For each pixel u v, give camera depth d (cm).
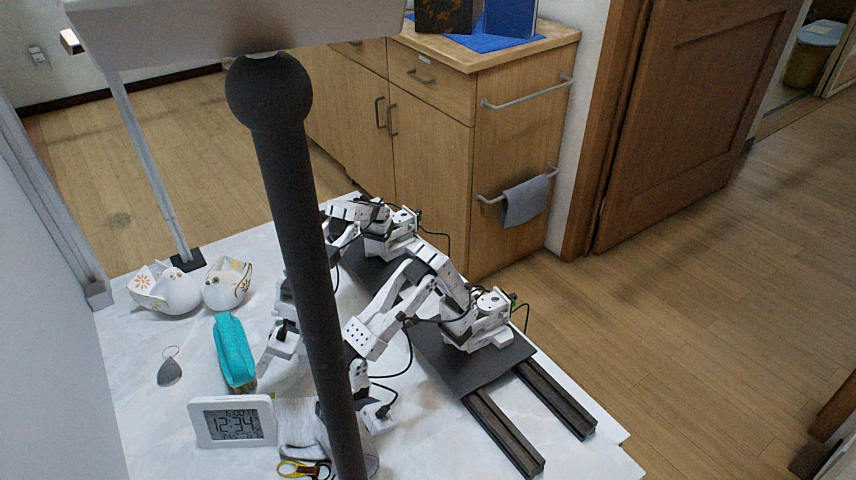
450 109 163.1
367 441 72.7
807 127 304.6
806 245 220.9
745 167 270.7
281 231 19.6
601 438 75.5
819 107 325.3
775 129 302.2
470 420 78.0
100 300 95.7
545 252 219.3
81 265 95.2
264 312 95.7
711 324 187.2
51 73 324.5
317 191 257.7
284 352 67.7
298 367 77.6
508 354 83.0
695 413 159.3
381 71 189.6
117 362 87.2
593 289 201.8
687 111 197.6
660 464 146.8
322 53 231.0
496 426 73.8
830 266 210.5
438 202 192.1
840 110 321.6
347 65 210.5
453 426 77.2
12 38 304.8
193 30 14.0
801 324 186.7
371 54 190.9
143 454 74.4
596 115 172.9
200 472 72.2
